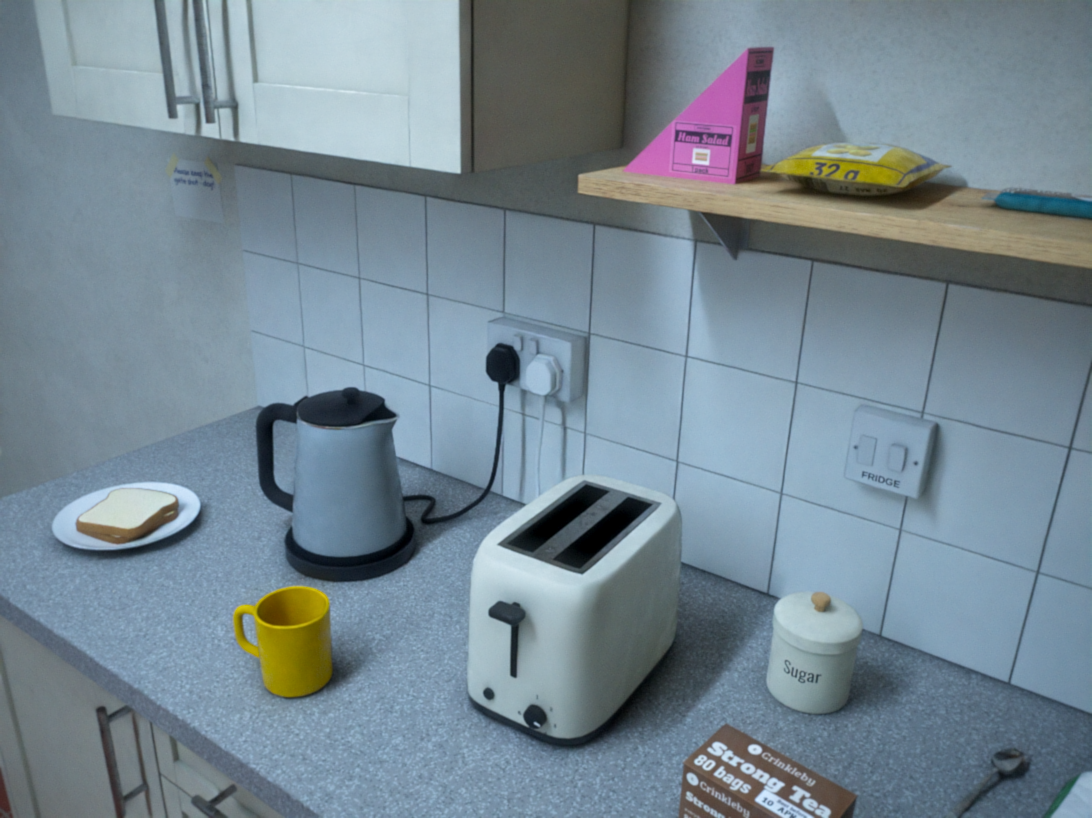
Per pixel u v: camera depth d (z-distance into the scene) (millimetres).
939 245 804
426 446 1577
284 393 1764
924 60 970
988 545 1071
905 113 995
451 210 1391
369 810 910
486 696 1012
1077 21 884
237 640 1087
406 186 1442
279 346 1731
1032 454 1014
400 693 1067
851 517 1161
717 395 1220
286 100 1088
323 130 1067
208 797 1135
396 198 1449
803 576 1225
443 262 1431
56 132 1974
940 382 1048
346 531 1258
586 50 1089
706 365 1217
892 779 963
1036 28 904
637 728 1024
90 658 1117
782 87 1063
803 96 1052
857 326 1085
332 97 1044
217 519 1419
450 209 1392
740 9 1064
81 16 1286
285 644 1023
